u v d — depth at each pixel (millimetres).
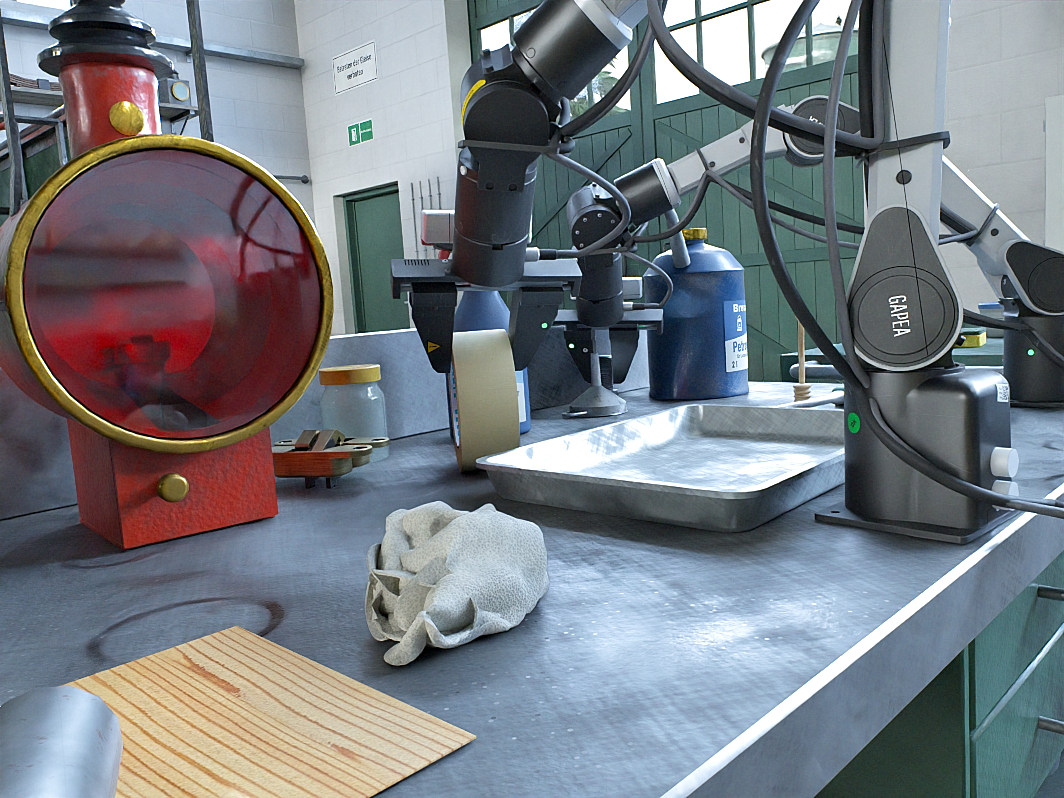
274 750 290
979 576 446
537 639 374
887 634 362
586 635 375
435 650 370
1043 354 873
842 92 5108
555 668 344
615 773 267
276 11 8287
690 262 1099
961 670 568
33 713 239
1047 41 4108
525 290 680
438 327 691
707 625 377
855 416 512
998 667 614
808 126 449
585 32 545
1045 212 4042
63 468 712
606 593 425
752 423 809
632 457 752
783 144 909
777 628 369
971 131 4387
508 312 924
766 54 17936
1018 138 4245
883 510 503
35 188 2988
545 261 698
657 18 436
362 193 8237
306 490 717
